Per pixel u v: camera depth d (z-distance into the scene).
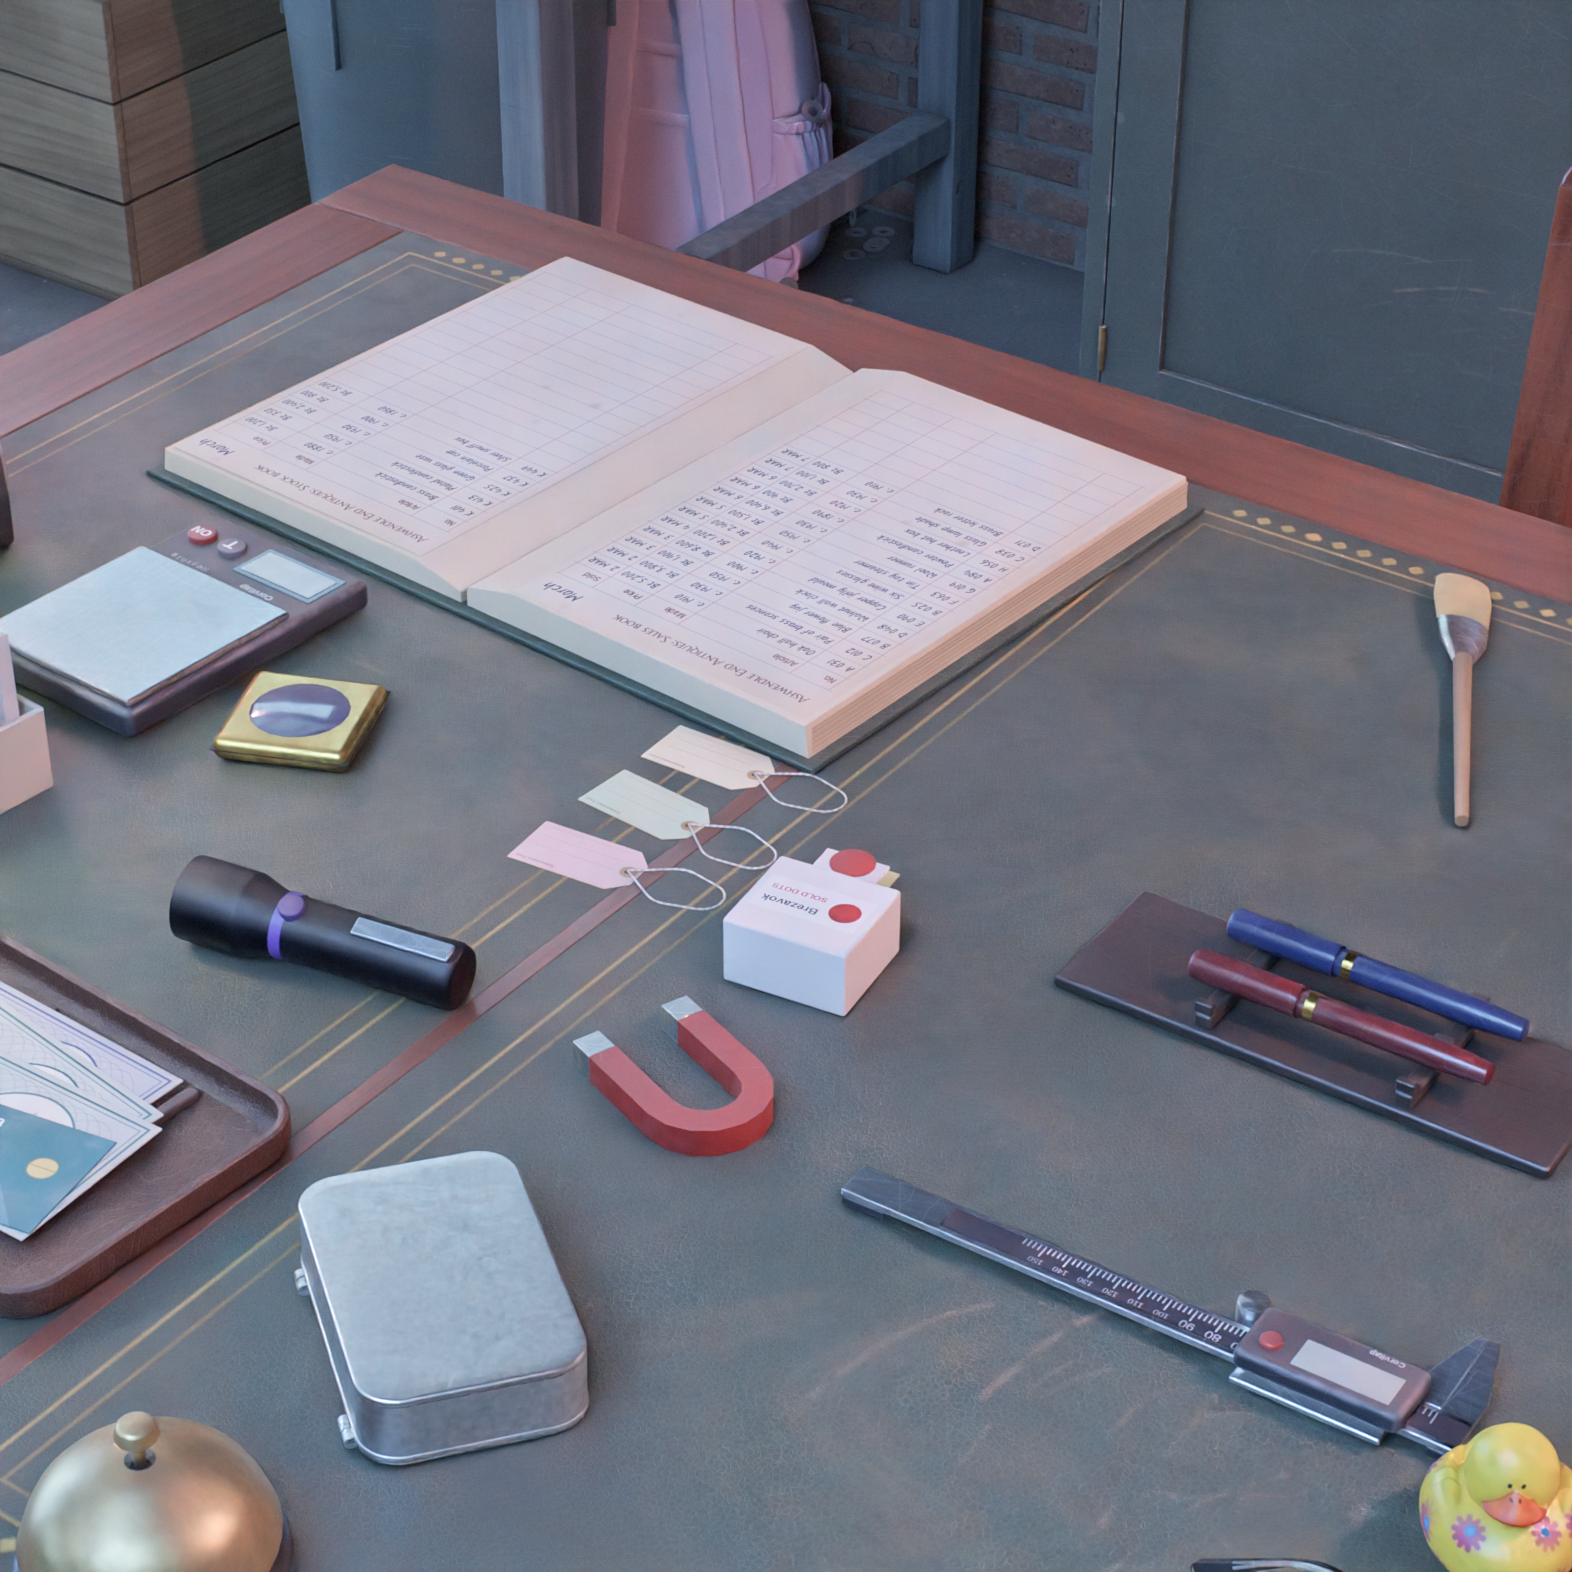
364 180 2.000
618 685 1.531
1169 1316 1.178
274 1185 1.245
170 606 1.549
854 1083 1.296
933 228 3.680
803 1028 1.325
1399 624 1.582
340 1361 1.140
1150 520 1.643
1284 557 1.634
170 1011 1.332
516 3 2.965
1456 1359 1.161
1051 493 1.643
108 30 3.447
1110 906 1.394
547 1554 1.094
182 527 1.653
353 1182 1.200
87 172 3.558
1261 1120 1.279
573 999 1.340
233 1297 1.195
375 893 1.399
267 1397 1.153
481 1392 1.117
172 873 1.410
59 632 1.529
